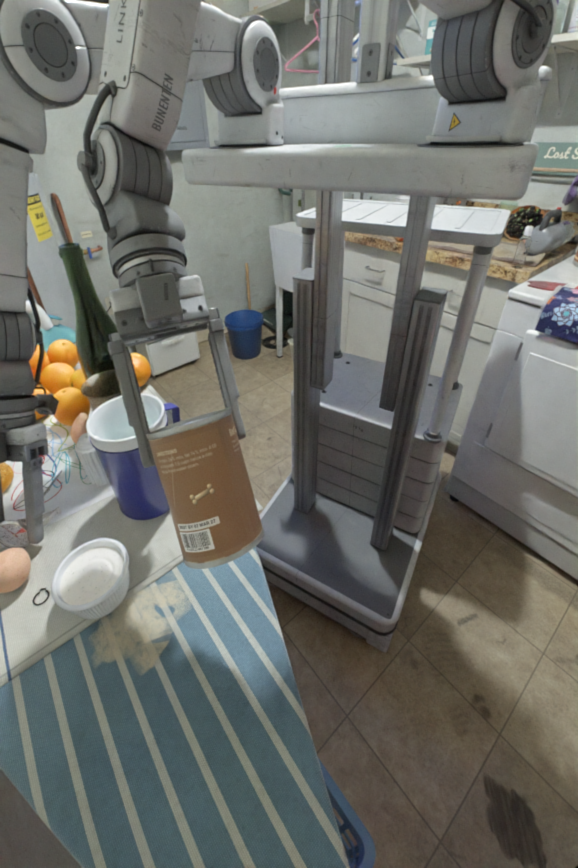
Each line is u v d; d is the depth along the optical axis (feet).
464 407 5.569
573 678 3.693
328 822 0.953
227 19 1.663
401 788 3.113
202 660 1.254
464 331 2.918
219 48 1.672
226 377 1.126
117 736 1.100
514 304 3.780
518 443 4.174
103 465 1.556
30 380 1.478
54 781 1.026
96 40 1.321
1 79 1.162
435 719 3.468
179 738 1.093
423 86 1.817
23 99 1.220
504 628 4.075
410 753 3.285
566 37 3.912
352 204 3.590
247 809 0.975
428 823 2.950
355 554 4.022
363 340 6.695
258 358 8.995
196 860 0.907
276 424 6.993
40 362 1.592
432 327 2.574
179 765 1.047
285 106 2.195
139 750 1.074
